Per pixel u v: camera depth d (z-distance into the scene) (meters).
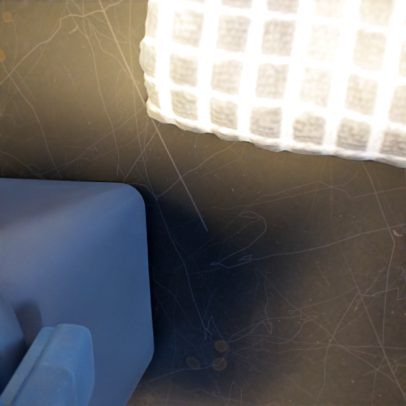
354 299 0.215
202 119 0.148
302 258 0.217
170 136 0.219
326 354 0.226
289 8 0.130
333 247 0.212
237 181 0.216
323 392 0.231
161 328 0.246
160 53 0.137
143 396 0.260
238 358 0.238
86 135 0.230
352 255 0.211
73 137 0.233
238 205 0.219
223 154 0.215
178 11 0.130
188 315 0.240
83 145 0.232
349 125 0.133
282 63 0.133
